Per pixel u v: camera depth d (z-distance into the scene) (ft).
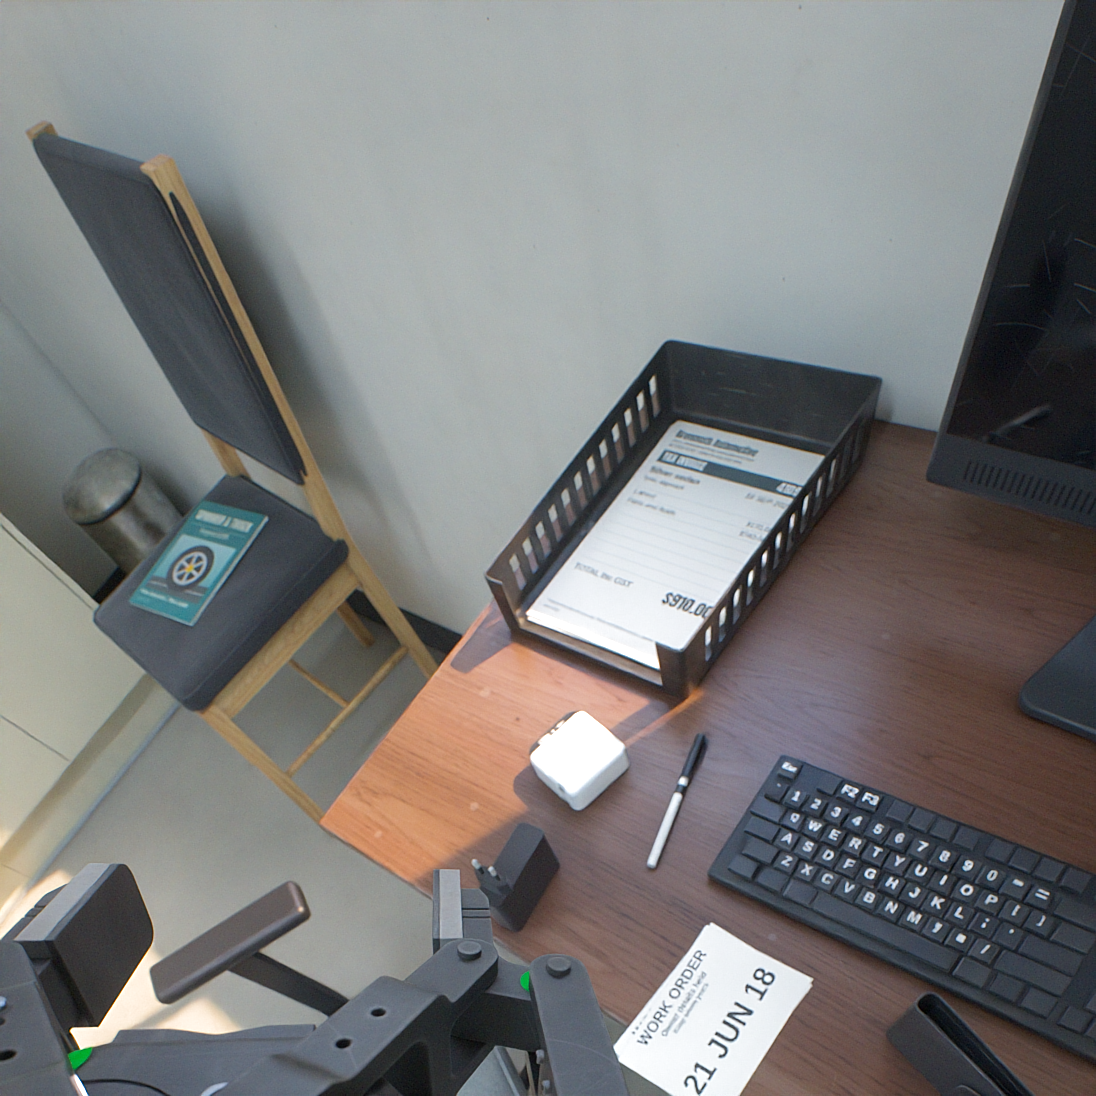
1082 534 1.866
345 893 5.215
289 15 2.216
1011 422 1.452
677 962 1.829
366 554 5.044
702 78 1.744
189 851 5.776
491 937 0.470
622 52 1.796
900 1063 1.613
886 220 1.761
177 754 6.156
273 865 5.485
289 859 5.459
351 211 2.688
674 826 1.945
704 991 1.783
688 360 2.214
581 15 1.783
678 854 1.917
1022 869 1.591
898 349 1.980
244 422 3.562
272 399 3.344
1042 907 1.561
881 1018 1.653
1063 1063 1.525
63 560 6.305
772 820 1.805
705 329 2.257
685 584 2.146
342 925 5.138
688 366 2.230
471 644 2.346
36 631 5.067
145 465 6.176
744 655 2.043
